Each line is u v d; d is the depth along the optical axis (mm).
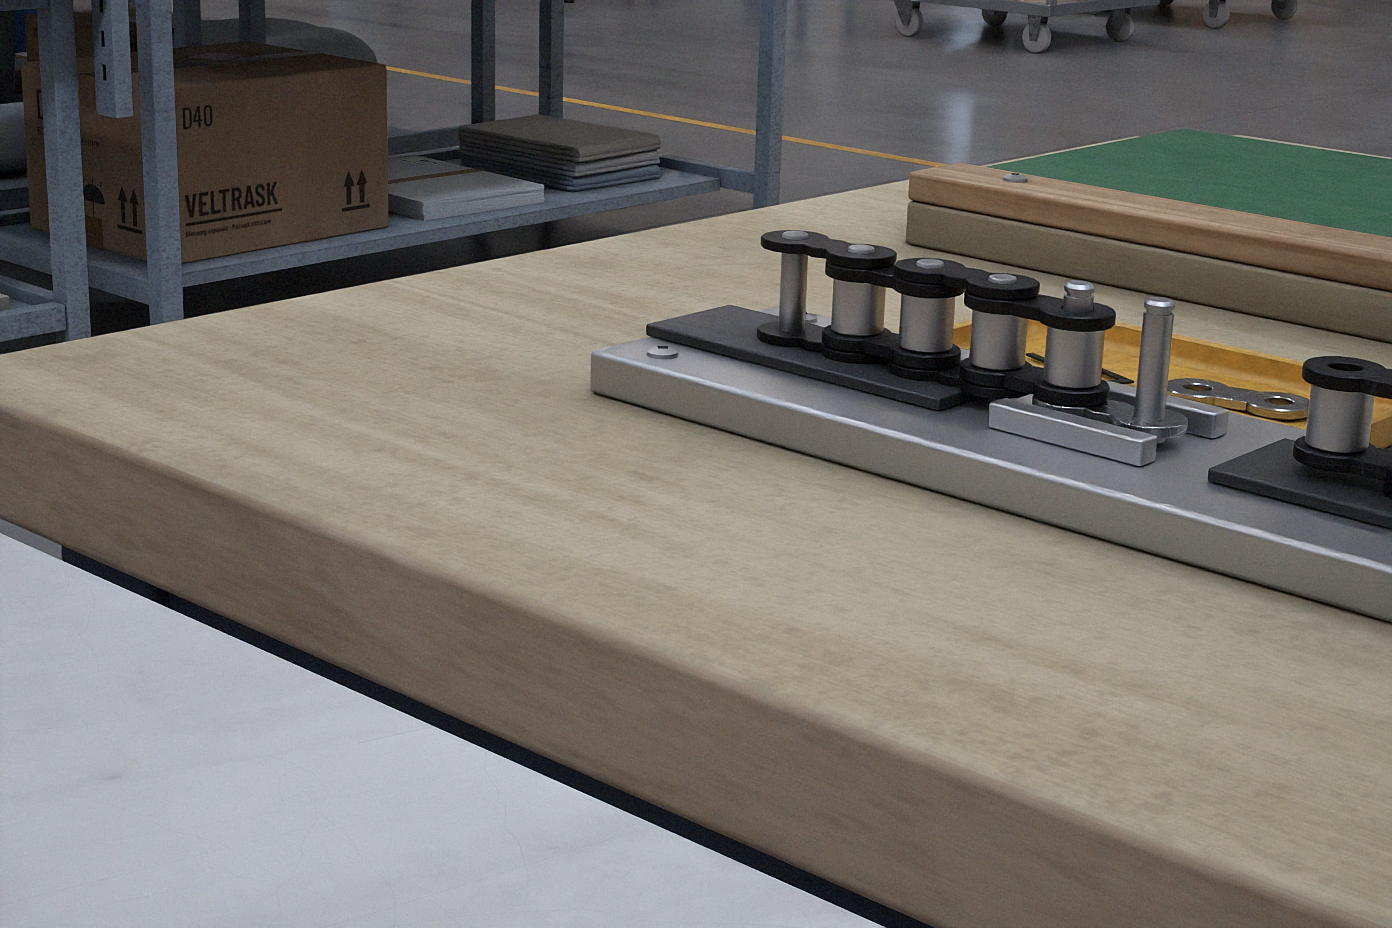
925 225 920
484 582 551
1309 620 541
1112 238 865
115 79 3434
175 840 312
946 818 465
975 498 615
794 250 688
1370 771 462
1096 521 590
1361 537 556
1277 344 791
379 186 4207
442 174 4573
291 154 4038
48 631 382
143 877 302
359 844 312
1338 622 540
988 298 642
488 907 297
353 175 4155
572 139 4684
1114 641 525
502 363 738
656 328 717
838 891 532
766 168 4718
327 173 4108
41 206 4097
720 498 615
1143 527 580
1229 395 701
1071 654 516
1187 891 429
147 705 354
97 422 664
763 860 547
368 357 741
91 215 4000
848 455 642
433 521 590
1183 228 841
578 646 530
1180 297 848
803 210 990
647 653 516
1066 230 877
